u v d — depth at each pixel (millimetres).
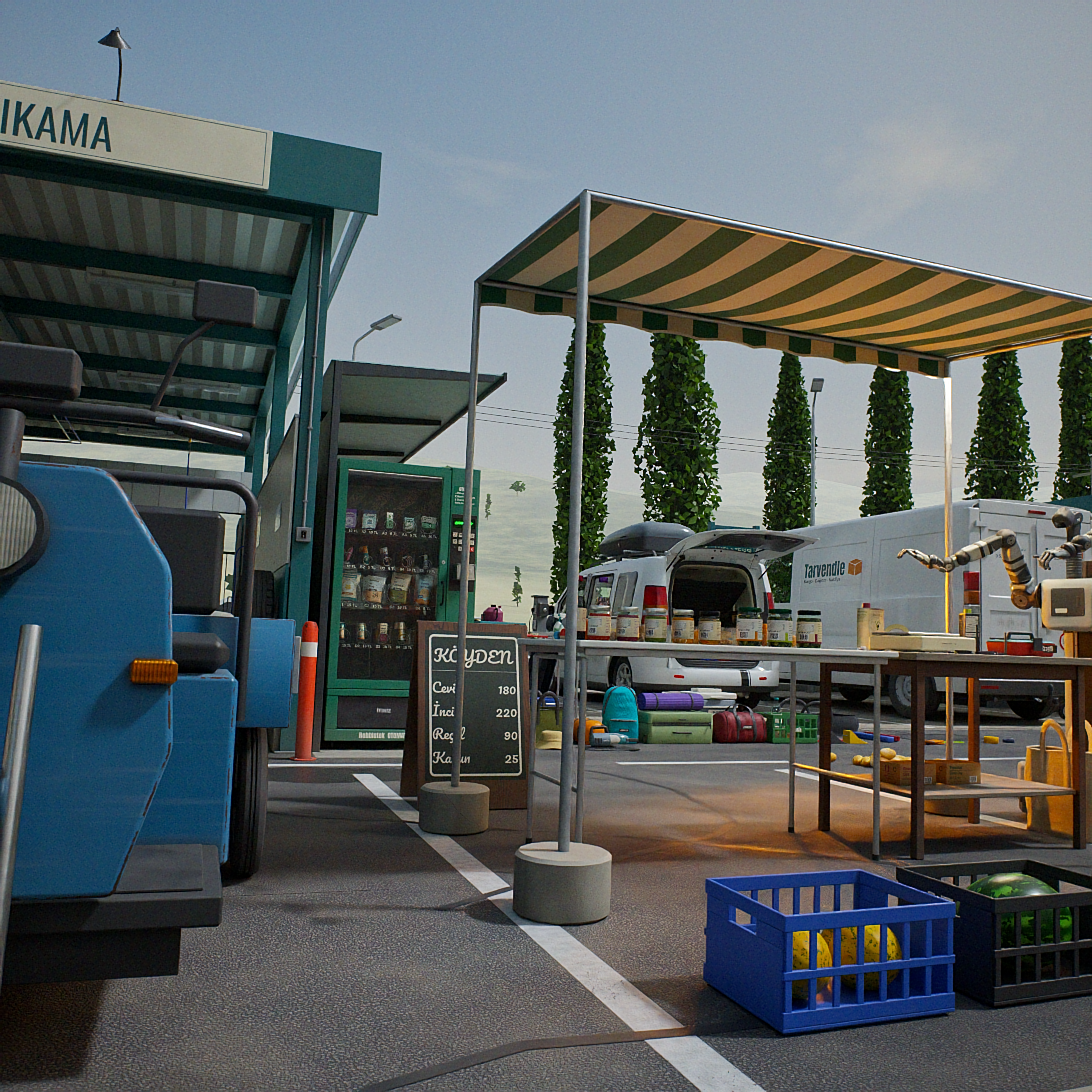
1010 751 7383
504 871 2981
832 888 2902
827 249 3092
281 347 8810
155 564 1492
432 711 4100
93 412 1498
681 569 11600
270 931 2280
